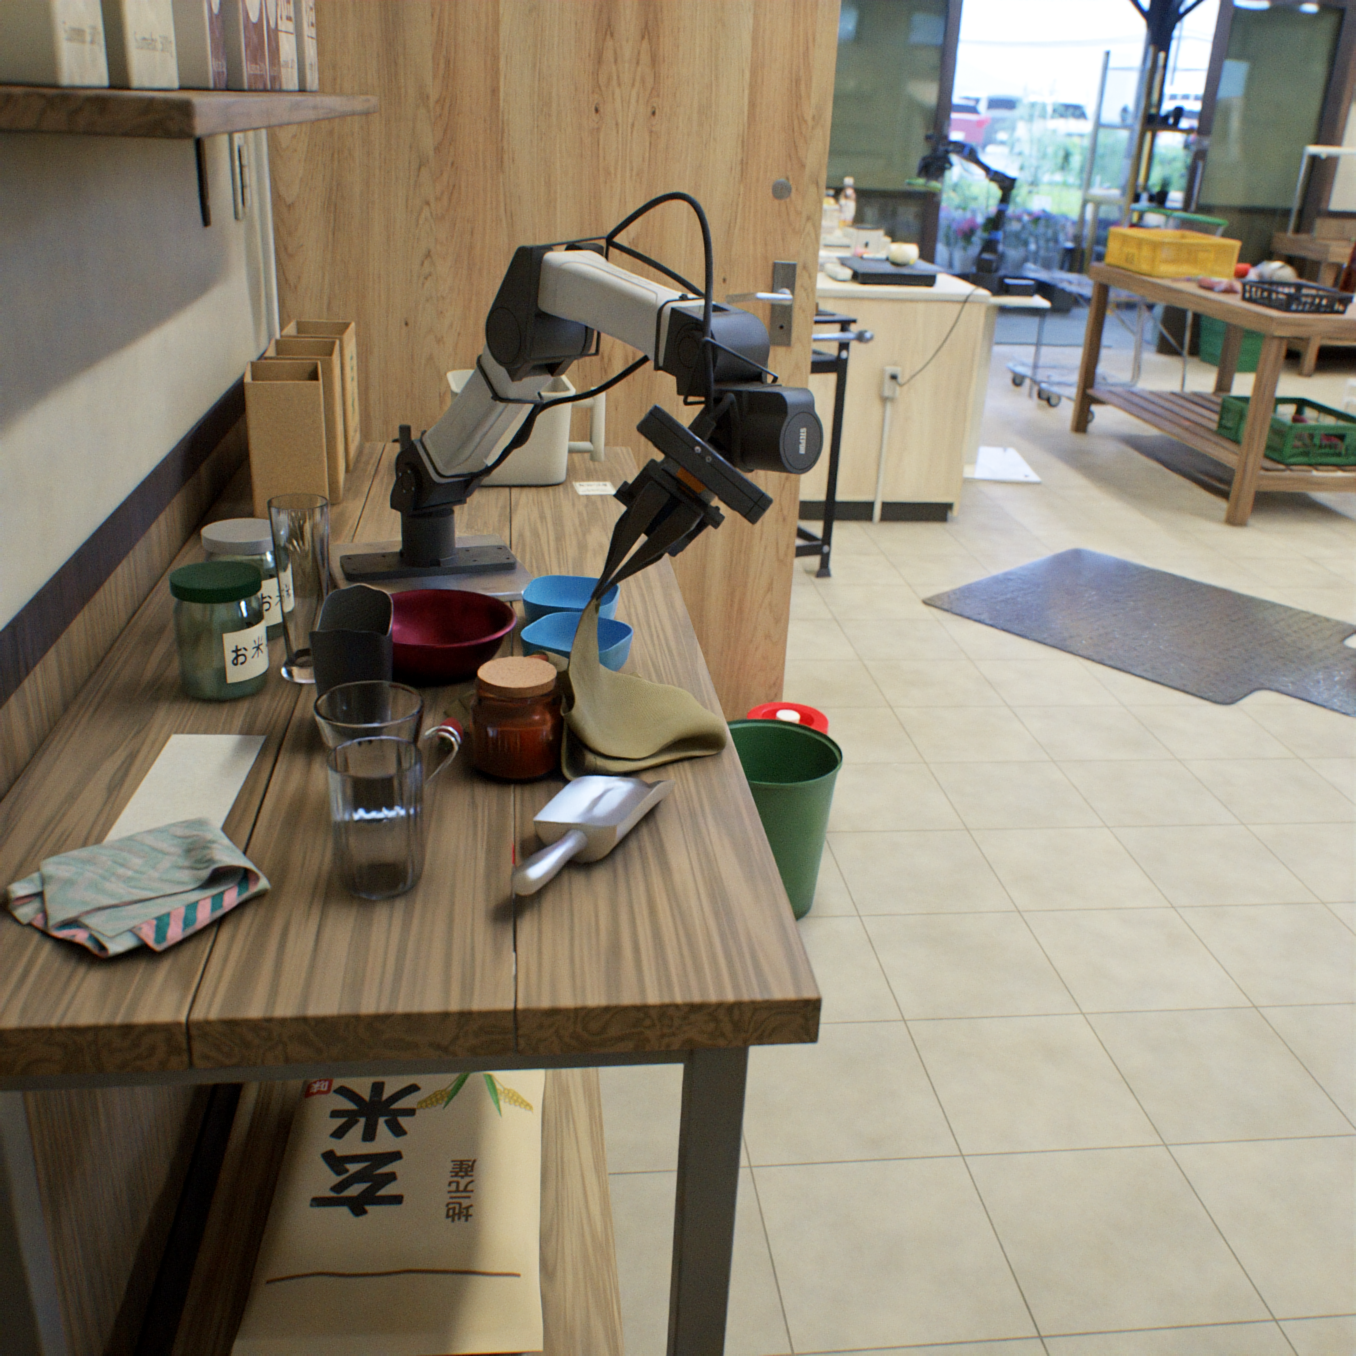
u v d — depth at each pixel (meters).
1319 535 4.899
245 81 1.312
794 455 1.132
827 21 2.271
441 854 1.017
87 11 0.843
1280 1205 1.821
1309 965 2.352
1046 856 2.657
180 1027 0.825
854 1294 1.649
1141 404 5.954
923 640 3.719
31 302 1.137
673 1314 1.027
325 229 2.273
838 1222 1.754
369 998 0.852
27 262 1.127
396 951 0.900
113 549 1.351
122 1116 1.399
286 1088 1.663
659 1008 0.864
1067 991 2.246
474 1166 1.435
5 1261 0.914
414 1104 1.518
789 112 2.318
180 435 1.654
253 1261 1.417
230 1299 1.371
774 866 1.025
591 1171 1.559
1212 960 2.351
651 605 1.543
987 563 4.394
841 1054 2.067
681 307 1.167
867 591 4.077
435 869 0.997
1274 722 3.318
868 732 3.147
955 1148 1.891
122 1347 1.395
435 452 1.480
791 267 2.415
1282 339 4.698
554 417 1.946
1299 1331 1.630
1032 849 2.679
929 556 4.433
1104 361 8.287
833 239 5.401
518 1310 1.312
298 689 1.283
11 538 1.090
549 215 2.321
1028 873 2.593
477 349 2.388
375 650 1.118
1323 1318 1.650
